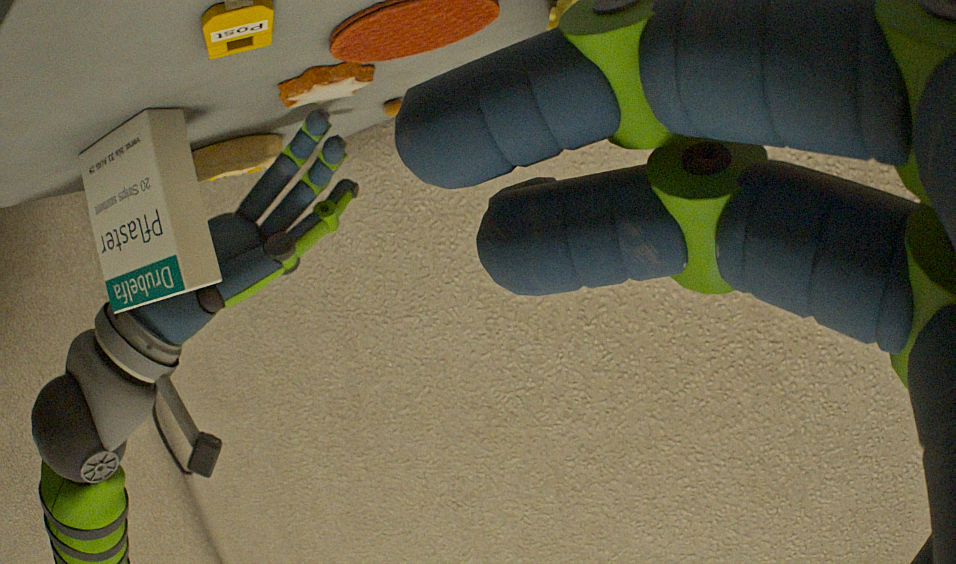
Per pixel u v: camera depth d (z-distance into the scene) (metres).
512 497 0.600
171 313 0.367
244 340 0.753
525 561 0.611
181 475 0.921
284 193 0.663
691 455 0.499
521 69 0.065
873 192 0.054
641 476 0.526
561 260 0.071
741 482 0.481
